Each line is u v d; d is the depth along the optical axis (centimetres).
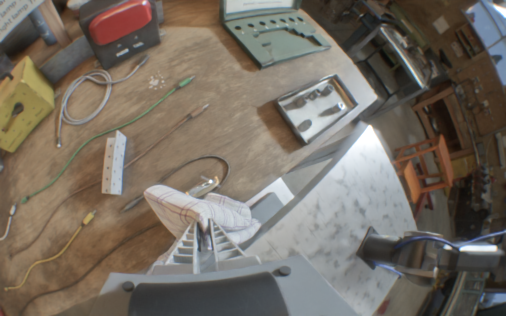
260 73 37.5
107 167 25.4
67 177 22.3
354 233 33.6
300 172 131.0
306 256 29.8
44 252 16.3
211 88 33.6
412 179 127.0
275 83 37.8
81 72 26.5
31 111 17.1
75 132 24.3
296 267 7.4
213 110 32.7
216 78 34.4
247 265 8.7
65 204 21.1
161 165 28.2
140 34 26.8
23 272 11.1
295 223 30.7
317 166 136.0
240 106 34.3
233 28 36.9
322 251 30.8
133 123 28.3
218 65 35.3
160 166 28.1
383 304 125.1
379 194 37.9
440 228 186.7
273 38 41.1
